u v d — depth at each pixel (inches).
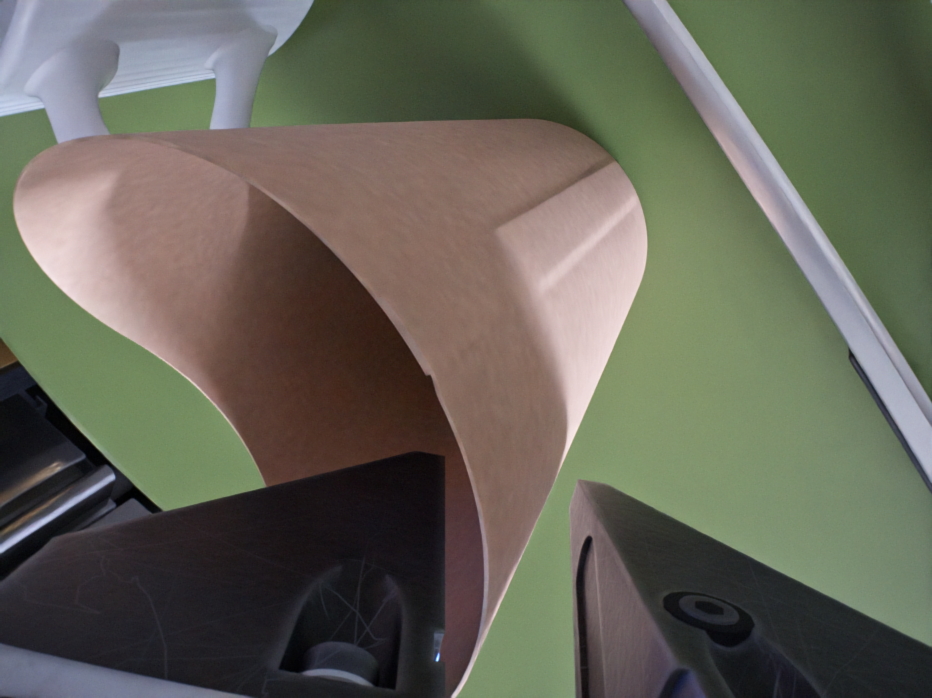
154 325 5.43
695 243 7.24
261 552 2.71
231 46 6.97
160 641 2.03
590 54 7.05
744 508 7.88
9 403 48.22
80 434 57.10
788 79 6.49
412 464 4.11
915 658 2.77
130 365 10.64
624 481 8.30
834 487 7.45
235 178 5.23
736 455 7.74
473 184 4.33
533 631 9.43
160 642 2.03
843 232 6.71
